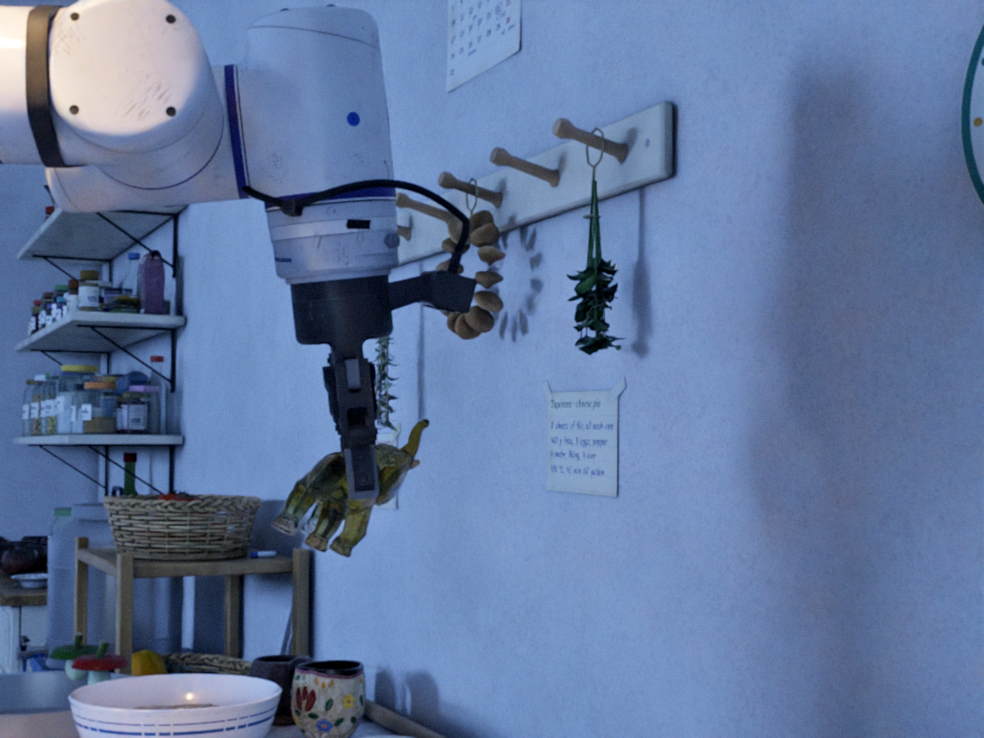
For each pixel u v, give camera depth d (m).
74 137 0.842
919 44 0.982
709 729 1.196
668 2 1.289
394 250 1.023
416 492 1.826
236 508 2.235
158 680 1.689
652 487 1.291
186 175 0.947
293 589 2.216
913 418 0.977
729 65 1.196
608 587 1.361
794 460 1.099
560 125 1.289
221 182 1.000
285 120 0.986
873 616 1.010
